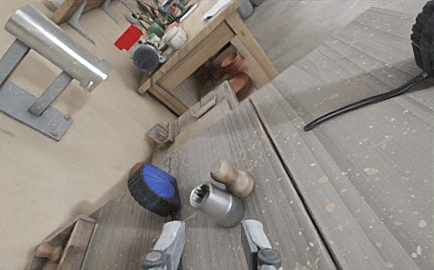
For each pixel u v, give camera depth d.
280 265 0.107
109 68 0.605
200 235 0.230
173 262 0.116
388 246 0.132
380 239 0.136
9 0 0.876
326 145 0.199
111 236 0.342
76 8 1.062
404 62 0.198
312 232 0.163
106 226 0.372
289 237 0.171
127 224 0.333
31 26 0.503
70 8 0.977
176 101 1.336
